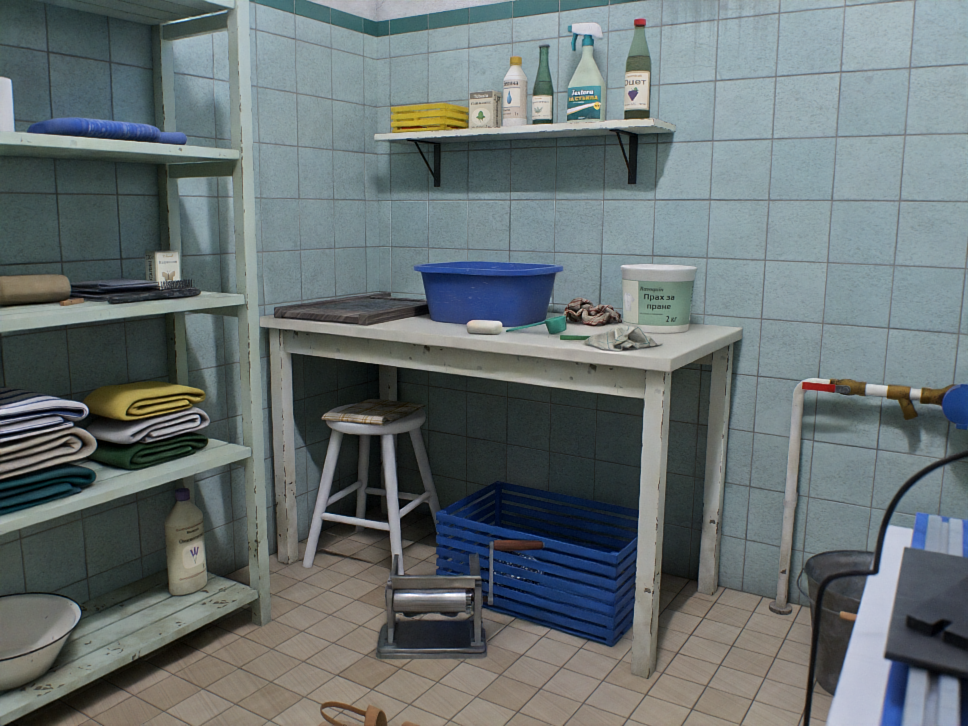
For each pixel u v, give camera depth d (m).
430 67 2.563
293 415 2.509
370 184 2.707
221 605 1.947
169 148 1.690
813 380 2.017
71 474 1.615
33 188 1.756
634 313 2.040
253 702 1.726
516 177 2.455
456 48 2.503
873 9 1.883
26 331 1.775
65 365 1.861
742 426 2.195
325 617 2.104
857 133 1.941
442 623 2.032
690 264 2.209
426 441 2.784
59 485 1.599
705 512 2.210
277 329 2.298
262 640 1.982
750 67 2.051
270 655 1.914
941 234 1.876
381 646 1.920
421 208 2.658
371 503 2.881
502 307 2.093
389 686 1.793
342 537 2.631
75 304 1.682
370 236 2.734
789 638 2.004
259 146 2.288
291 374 2.350
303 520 2.593
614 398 2.386
